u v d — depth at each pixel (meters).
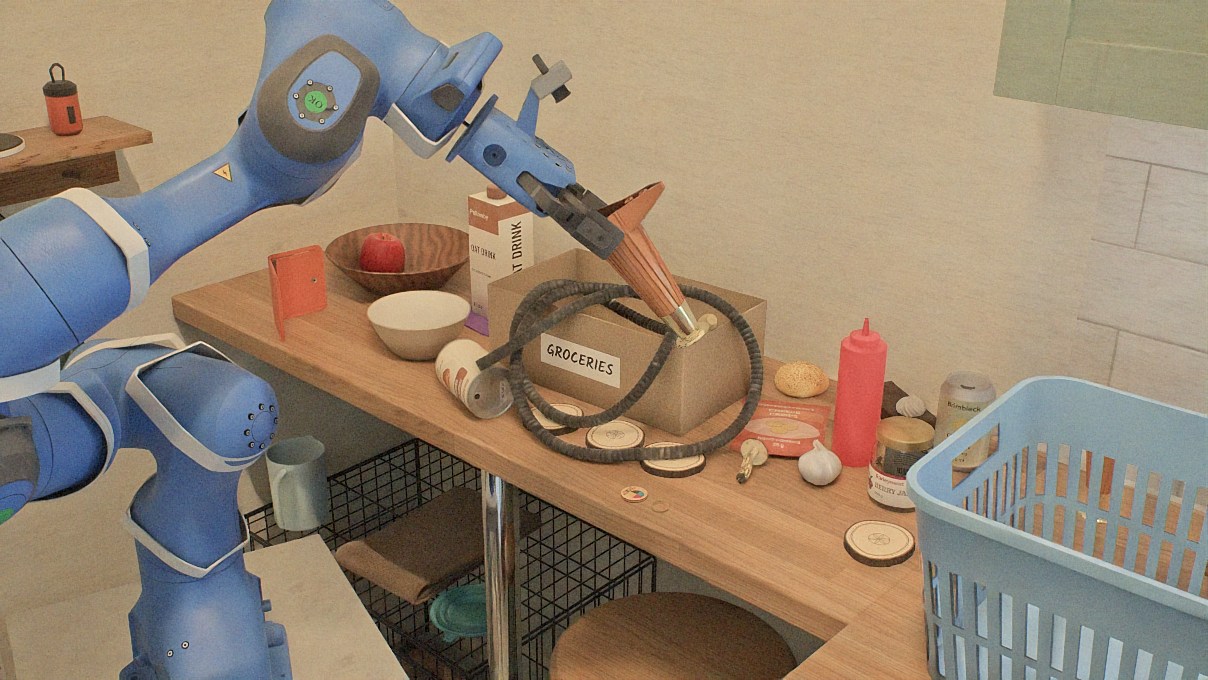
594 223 1.128
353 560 2.067
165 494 1.318
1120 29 1.091
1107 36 1.100
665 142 1.889
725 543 1.412
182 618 1.374
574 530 2.315
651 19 1.837
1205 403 1.448
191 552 1.360
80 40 1.856
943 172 1.592
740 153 1.800
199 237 1.118
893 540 1.401
